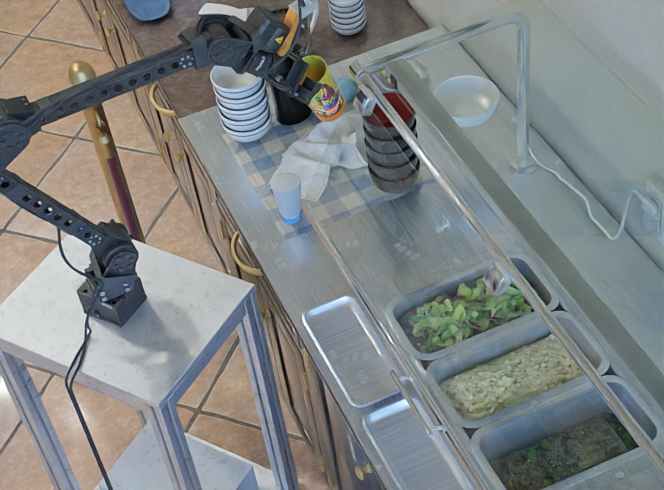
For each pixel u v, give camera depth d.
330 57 3.230
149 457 3.111
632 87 2.392
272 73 2.384
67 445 3.470
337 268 2.648
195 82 3.216
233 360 3.610
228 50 2.295
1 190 2.282
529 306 2.529
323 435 2.954
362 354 2.483
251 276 3.119
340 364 2.472
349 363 2.471
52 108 2.210
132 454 3.122
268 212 2.782
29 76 4.607
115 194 3.319
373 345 2.496
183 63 2.288
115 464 3.108
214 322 2.561
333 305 2.569
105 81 2.249
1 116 2.187
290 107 2.931
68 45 4.713
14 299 2.662
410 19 3.302
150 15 3.420
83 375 2.514
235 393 3.529
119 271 2.503
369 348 2.492
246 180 2.861
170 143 3.776
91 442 2.631
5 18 4.864
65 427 3.513
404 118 2.686
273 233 2.738
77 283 2.674
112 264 2.483
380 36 3.267
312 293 2.607
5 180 2.272
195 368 2.518
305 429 3.207
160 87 3.243
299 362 2.888
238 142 2.951
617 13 2.344
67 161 4.271
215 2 3.441
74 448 3.461
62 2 4.901
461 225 2.696
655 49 2.265
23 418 2.835
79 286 2.668
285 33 2.336
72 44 4.717
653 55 2.279
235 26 2.338
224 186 2.855
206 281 2.640
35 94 4.533
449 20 3.132
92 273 2.561
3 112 2.194
